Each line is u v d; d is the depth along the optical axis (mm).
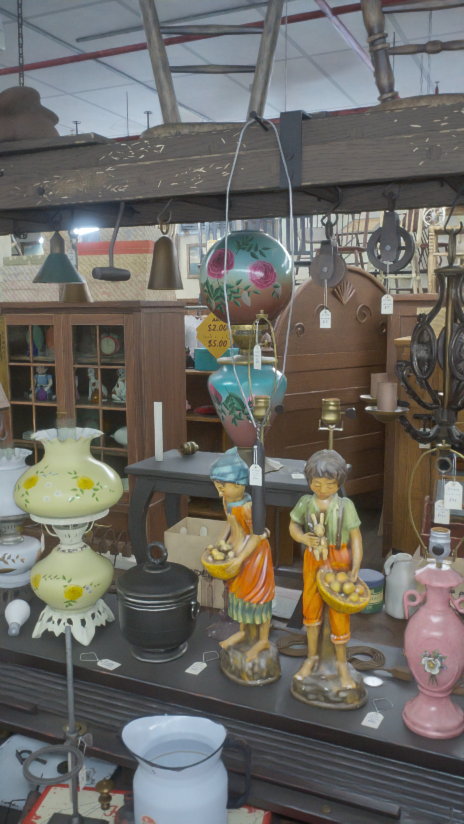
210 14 3792
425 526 3127
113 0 3643
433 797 1193
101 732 1371
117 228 1547
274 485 1750
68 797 1309
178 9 3758
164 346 3506
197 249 8709
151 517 3480
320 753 1311
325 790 1172
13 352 3816
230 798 1152
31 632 1724
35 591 1663
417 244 5491
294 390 4859
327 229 1585
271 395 1808
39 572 1664
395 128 1229
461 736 1296
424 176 1196
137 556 1974
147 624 1533
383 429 5467
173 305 3542
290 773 1260
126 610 1554
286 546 5139
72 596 1632
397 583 1861
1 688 1543
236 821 1245
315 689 1396
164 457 2045
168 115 1452
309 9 3769
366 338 5232
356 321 5148
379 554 5355
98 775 1667
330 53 4427
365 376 5278
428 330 1398
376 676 1509
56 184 1493
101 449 3498
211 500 5287
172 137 1406
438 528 1304
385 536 5252
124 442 3551
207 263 1778
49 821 1228
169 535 1973
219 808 1114
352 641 1667
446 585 1259
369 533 5851
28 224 2014
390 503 5182
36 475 1611
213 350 4846
